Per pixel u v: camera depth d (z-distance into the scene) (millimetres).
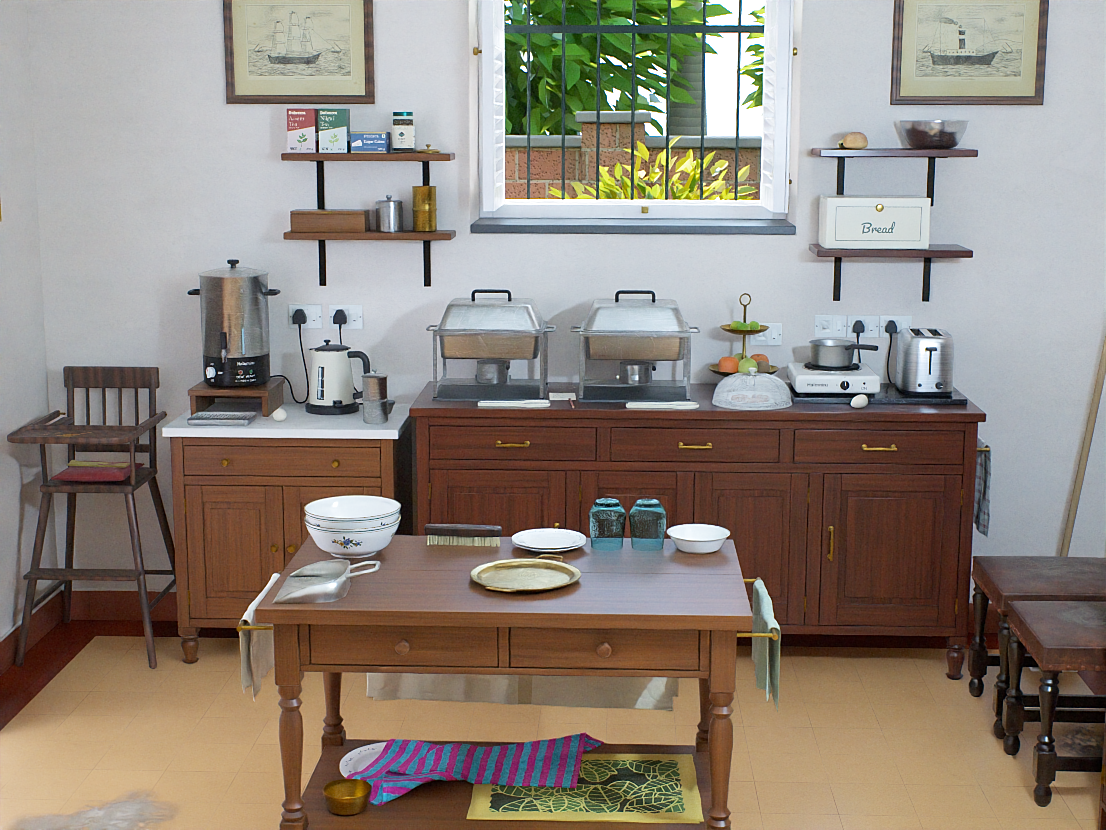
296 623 3445
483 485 5169
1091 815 4228
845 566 5174
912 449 5091
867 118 5415
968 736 4761
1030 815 4227
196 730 4795
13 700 5036
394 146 5388
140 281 5615
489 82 5266
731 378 5593
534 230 5510
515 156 11326
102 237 5592
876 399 5192
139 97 5500
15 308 5386
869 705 5009
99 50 5477
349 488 5230
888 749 4663
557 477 5154
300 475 5228
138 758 4587
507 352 5220
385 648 3486
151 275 5610
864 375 5205
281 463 5224
